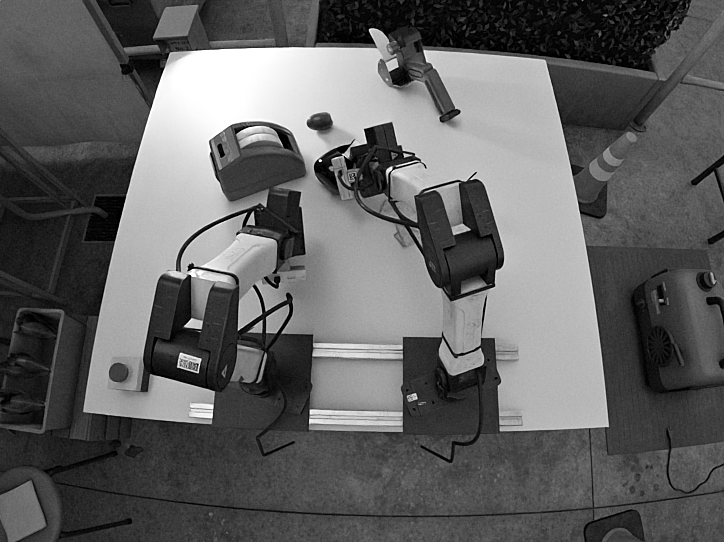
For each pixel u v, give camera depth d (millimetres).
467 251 519
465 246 521
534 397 851
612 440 1601
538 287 933
